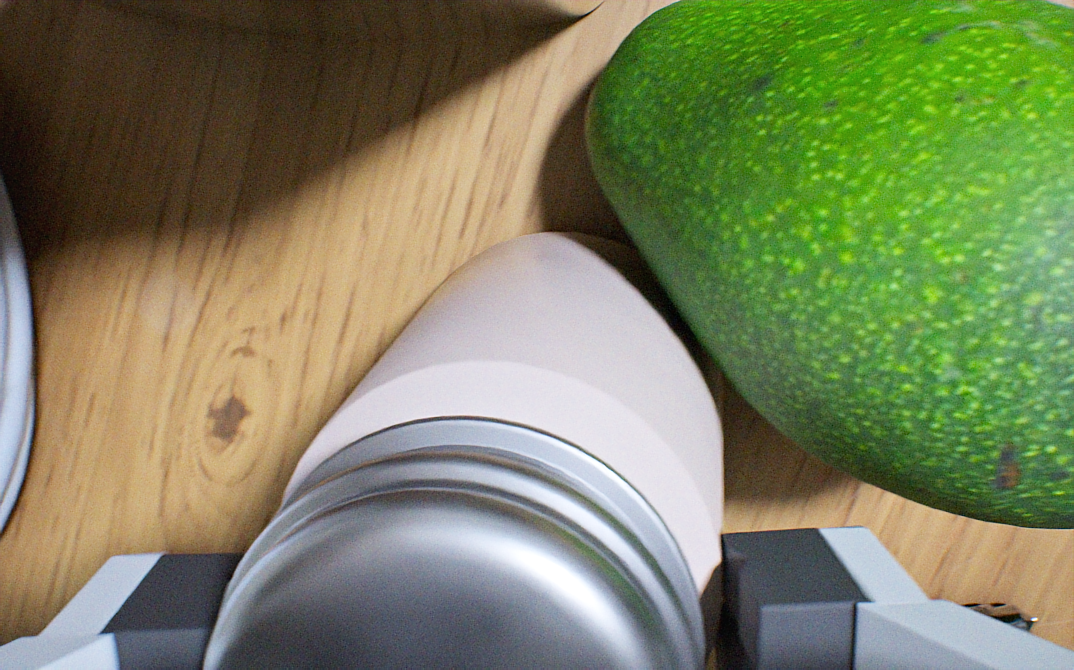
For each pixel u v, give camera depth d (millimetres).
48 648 73
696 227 113
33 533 190
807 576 82
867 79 100
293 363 178
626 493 76
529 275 125
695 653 70
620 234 166
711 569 88
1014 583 169
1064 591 169
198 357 180
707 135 114
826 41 107
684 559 77
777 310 104
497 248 156
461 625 63
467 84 165
